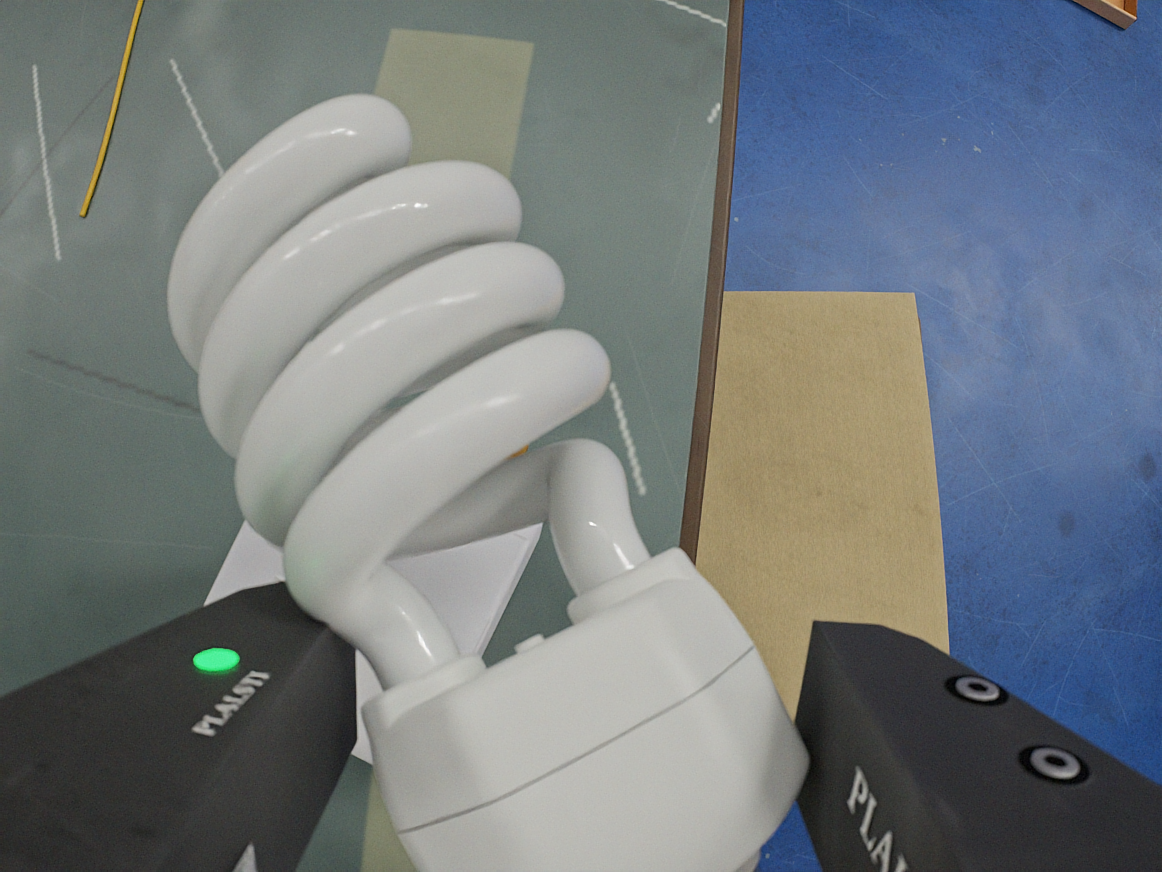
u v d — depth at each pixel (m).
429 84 0.261
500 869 0.091
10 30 0.258
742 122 1.096
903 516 0.526
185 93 0.256
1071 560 1.025
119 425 0.237
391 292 0.095
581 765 0.092
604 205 0.257
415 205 0.099
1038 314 1.079
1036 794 0.072
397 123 0.107
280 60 0.260
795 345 0.539
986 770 0.077
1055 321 1.079
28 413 0.236
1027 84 1.144
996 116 1.128
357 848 0.222
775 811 0.096
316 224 0.095
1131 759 0.986
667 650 0.098
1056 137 1.131
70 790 0.062
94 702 0.077
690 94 0.265
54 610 0.227
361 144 0.102
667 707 0.096
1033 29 1.165
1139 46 1.182
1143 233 1.116
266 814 0.081
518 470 0.131
